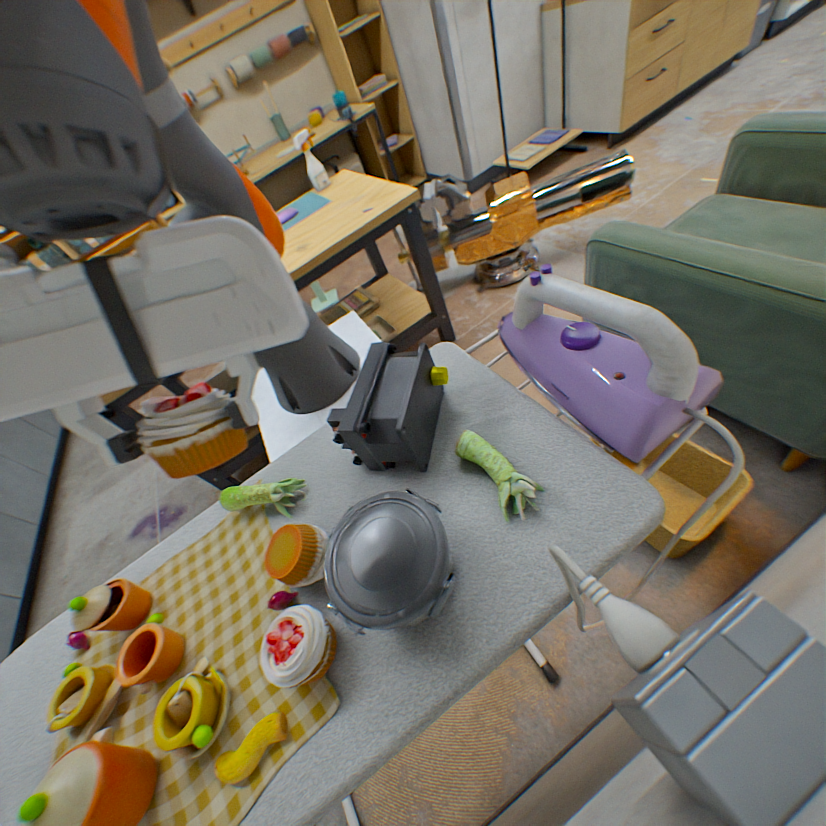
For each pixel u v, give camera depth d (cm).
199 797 32.2
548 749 88.7
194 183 55.5
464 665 31.5
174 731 33.5
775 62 248.2
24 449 221.9
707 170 202.8
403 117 291.6
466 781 90.2
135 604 43.8
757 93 232.6
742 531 101.3
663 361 31.7
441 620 34.1
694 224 118.8
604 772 38.7
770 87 231.7
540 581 33.3
